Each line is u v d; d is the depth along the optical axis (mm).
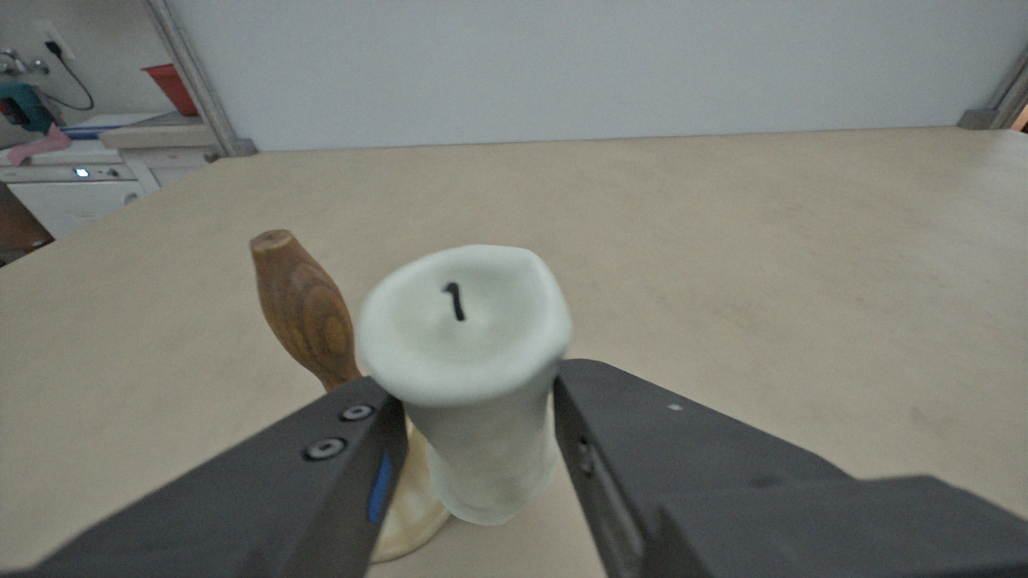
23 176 1176
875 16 566
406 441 113
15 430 260
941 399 238
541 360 73
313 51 649
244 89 696
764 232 408
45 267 439
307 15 618
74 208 1232
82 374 299
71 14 1386
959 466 205
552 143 700
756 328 296
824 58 603
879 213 426
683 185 517
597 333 302
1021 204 424
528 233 437
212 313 352
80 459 240
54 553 50
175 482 65
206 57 667
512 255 90
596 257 389
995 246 364
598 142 688
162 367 300
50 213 1254
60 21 1403
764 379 258
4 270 439
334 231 469
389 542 184
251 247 114
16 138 1630
